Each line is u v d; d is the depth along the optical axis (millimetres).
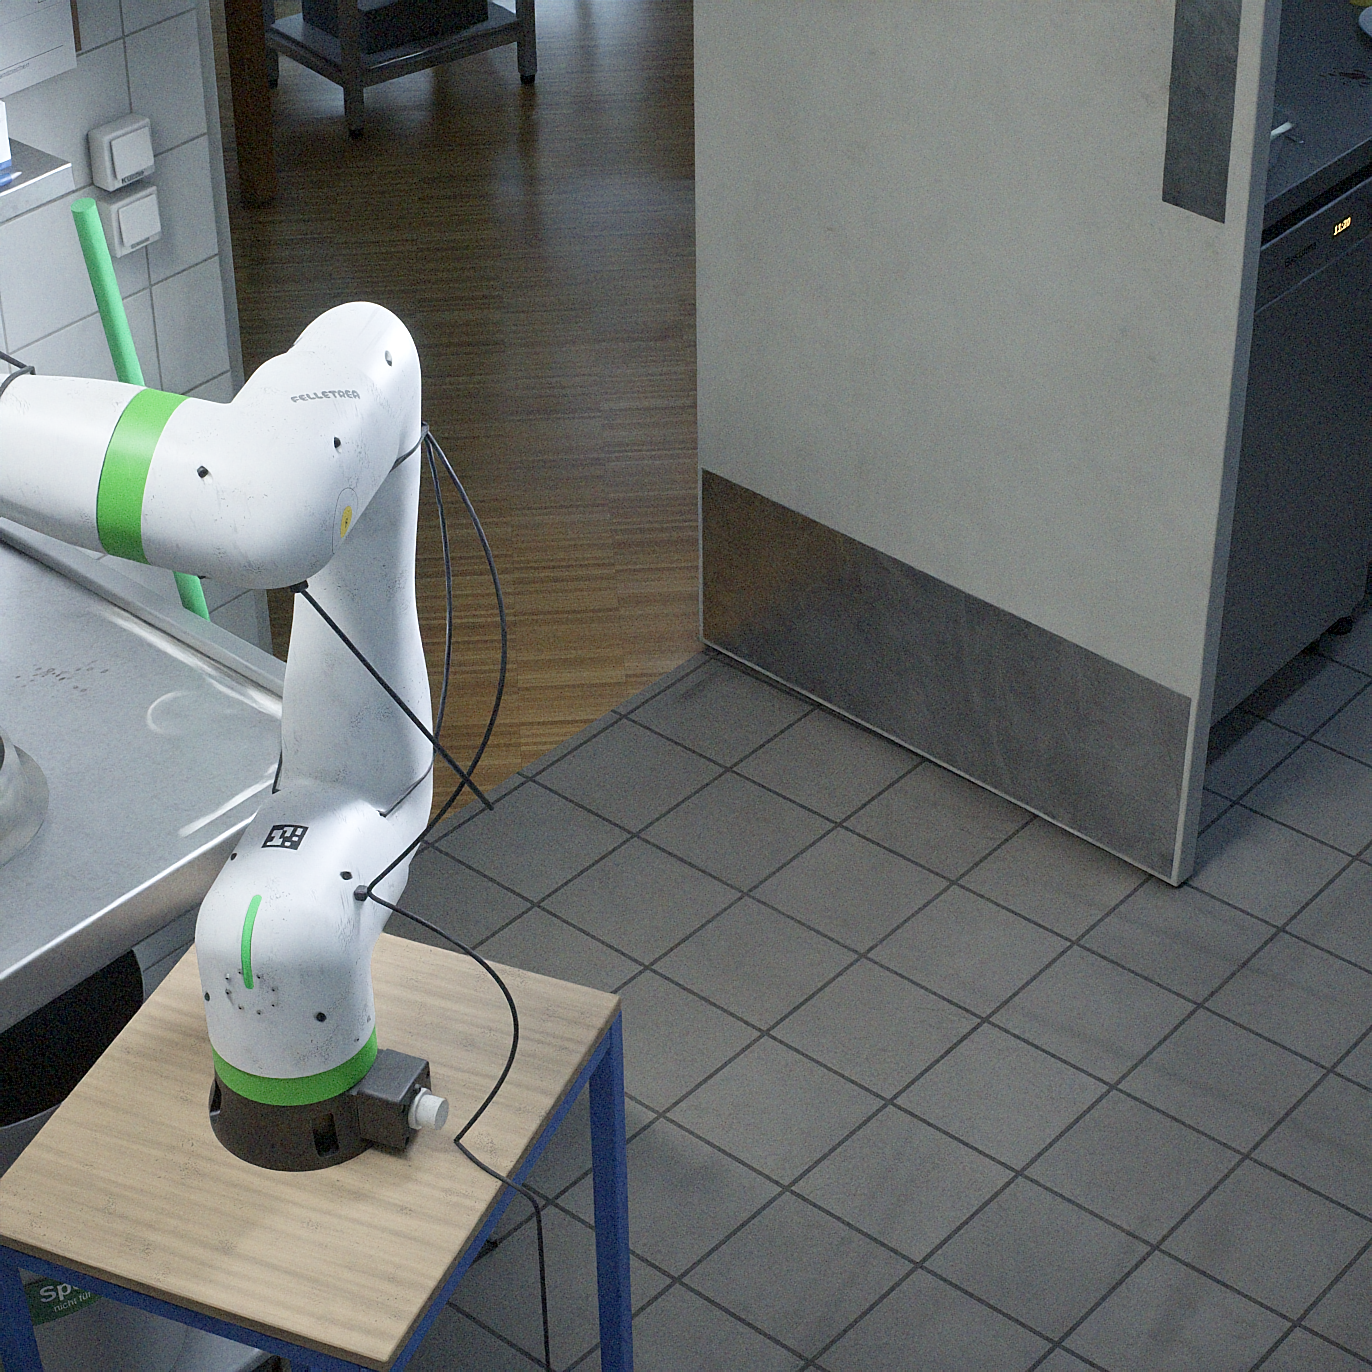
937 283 3758
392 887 2341
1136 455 3644
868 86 3690
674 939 3870
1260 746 4206
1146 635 3767
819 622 4216
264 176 5705
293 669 2332
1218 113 3316
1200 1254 3375
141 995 2834
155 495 2009
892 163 3720
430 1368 3248
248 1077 2303
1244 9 3225
